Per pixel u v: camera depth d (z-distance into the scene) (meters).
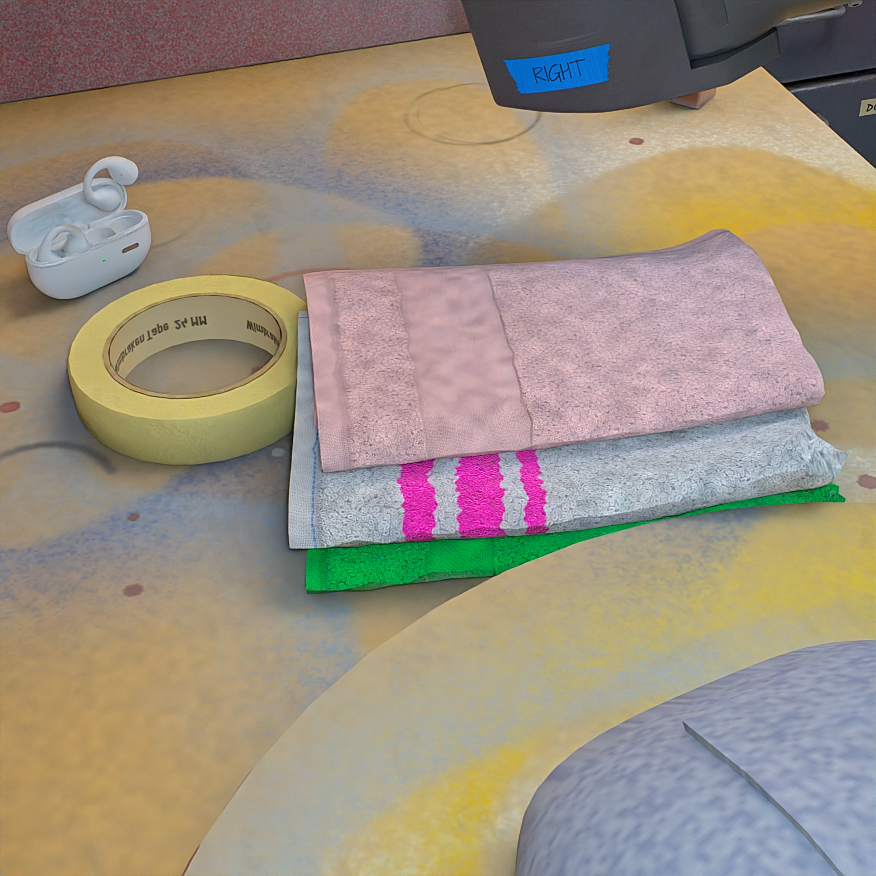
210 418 0.591
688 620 0.483
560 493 0.530
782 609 0.485
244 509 0.582
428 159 0.807
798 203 0.754
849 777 0.327
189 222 0.762
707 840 0.331
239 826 0.425
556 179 0.784
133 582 0.551
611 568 0.503
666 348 0.576
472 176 0.790
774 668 0.421
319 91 0.880
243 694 0.505
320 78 0.894
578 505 0.524
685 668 0.466
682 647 0.473
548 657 0.472
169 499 0.588
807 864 0.311
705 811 0.341
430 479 0.539
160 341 0.668
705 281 0.613
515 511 0.526
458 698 0.460
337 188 0.785
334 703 0.460
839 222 0.738
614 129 0.827
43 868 0.452
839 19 2.019
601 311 0.599
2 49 0.863
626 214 0.752
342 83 0.887
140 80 0.898
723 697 0.406
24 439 0.623
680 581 0.497
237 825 0.425
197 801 0.470
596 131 0.826
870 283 0.693
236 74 0.903
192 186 0.793
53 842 0.460
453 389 0.559
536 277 0.621
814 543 0.509
